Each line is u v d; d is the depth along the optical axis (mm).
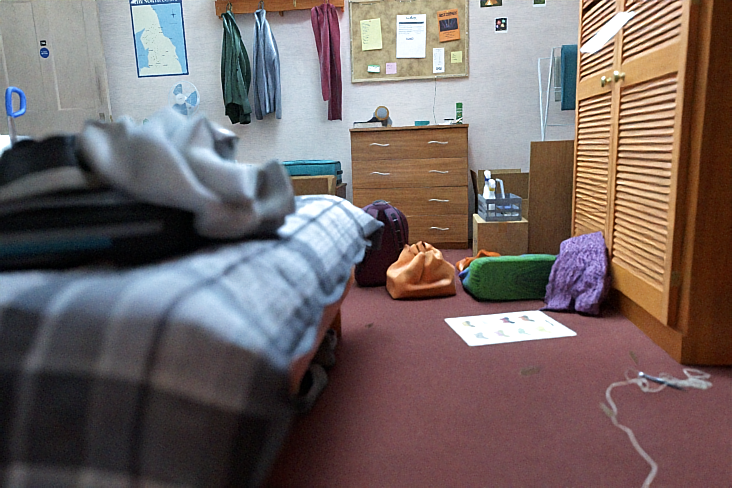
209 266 799
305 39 3842
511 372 1632
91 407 569
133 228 861
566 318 2109
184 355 609
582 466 1149
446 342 1900
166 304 627
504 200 2893
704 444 1214
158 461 562
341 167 3987
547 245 2943
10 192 860
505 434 1286
